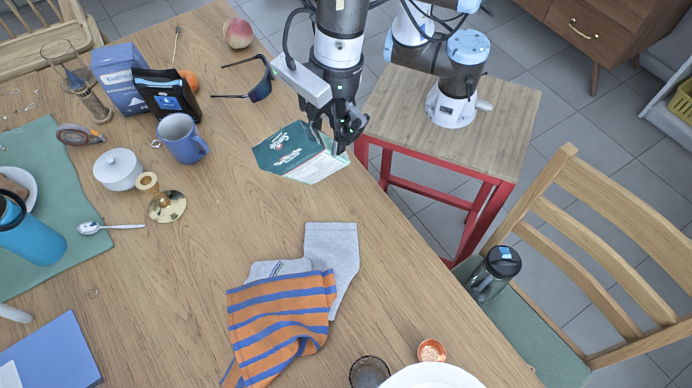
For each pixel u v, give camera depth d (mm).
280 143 615
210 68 1137
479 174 984
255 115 1053
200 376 754
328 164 716
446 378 498
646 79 2103
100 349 780
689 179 1811
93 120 1039
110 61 922
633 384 1417
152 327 798
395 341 779
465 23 2330
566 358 1018
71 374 755
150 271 853
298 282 809
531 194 916
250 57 1155
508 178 951
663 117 1884
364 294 823
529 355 1023
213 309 813
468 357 763
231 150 1000
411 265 851
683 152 1881
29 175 947
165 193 894
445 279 836
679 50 1972
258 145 629
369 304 813
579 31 1838
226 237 888
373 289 828
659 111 1887
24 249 787
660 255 765
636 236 791
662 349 1471
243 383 746
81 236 892
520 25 2315
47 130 1035
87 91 971
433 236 1697
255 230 895
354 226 890
